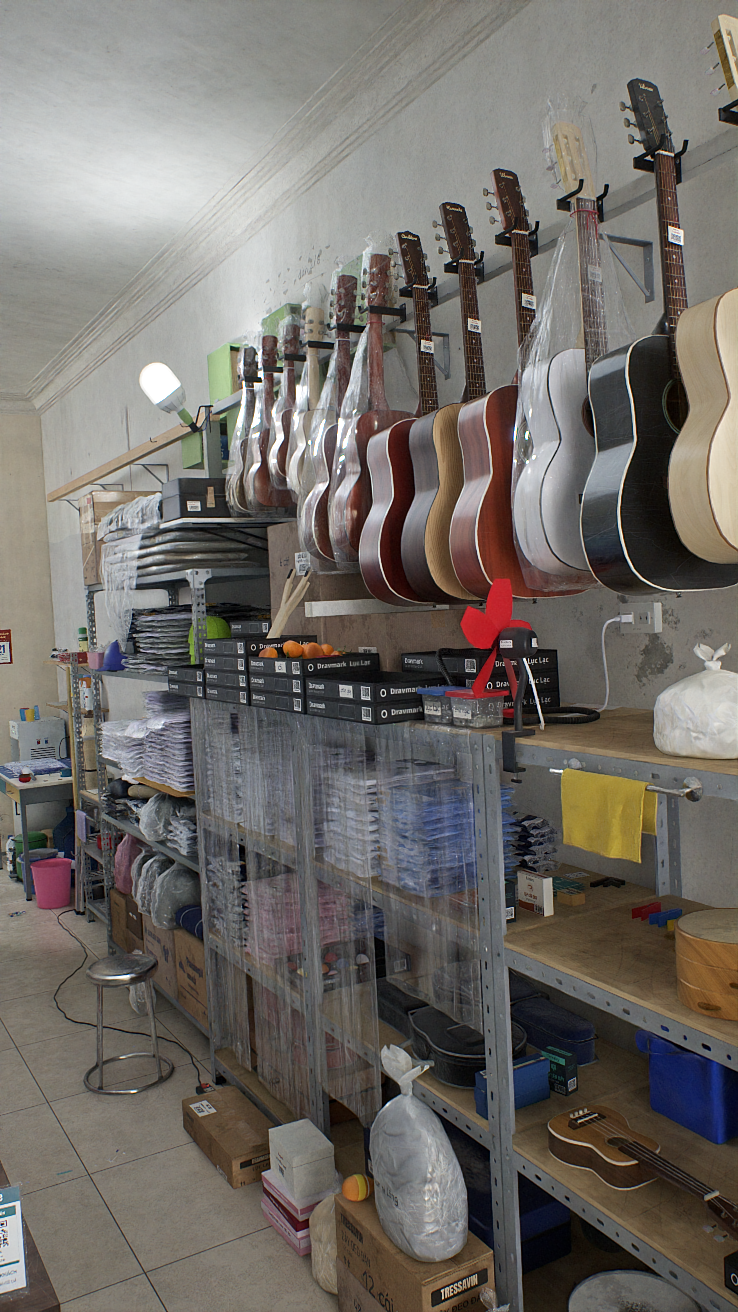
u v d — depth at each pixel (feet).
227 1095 12.045
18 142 12.486
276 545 11.774
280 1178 9.977
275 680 9.968
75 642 25.244
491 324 10.090
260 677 10.273
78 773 20.252
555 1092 8.326
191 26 10.205
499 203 8.031
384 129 11.534
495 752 7.418
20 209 14.515
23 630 26.734
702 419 6.033
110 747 17.105
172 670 12.590
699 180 7.770
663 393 6.620
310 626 11.145
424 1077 8.703
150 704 17.874
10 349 21.919
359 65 11.040
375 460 9.235
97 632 23.425
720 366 5.912
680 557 6.627
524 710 8.515
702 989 6.029
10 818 26.656
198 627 13.140
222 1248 9.708
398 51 10.632
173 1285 9.208
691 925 6.272
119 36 10.317
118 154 12.945
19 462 26.613
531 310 8.032
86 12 9.881
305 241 13.358
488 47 9.843
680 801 8.358
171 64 10.891
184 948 14.426
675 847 8.386
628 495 6.432
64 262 16.755
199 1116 11.564
